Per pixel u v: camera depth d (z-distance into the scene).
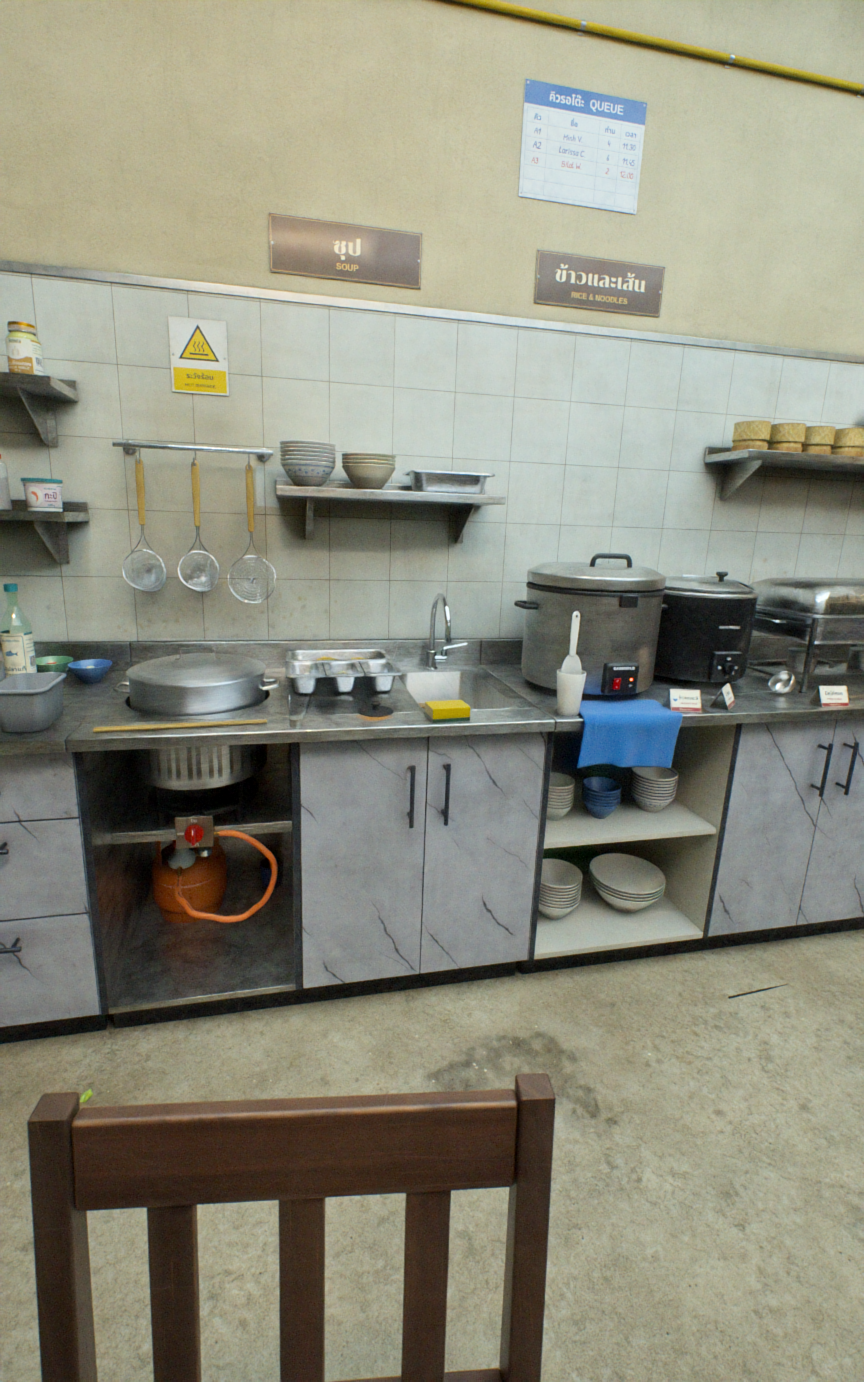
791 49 1.959
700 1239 1.200
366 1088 1.496
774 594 2.061
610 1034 1.680
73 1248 0.488
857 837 1.978
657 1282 1.129
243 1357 1.010
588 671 1.742
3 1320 1.046
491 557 2.130
